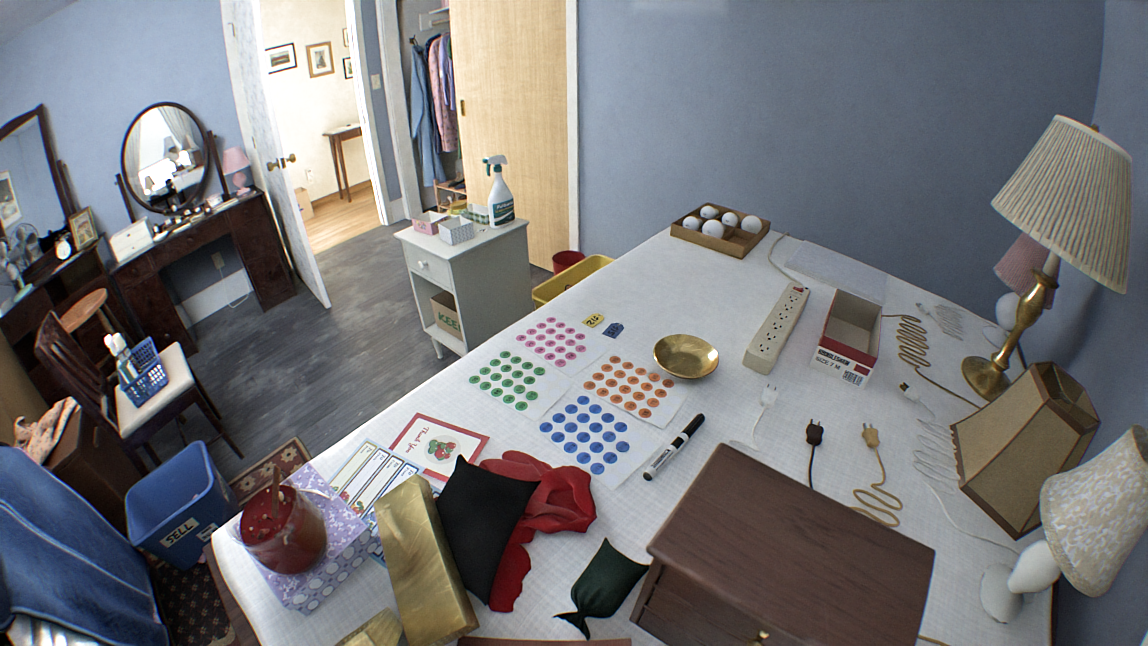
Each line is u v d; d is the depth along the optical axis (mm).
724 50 1247
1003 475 386
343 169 3632
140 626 510
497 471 502
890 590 196
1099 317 470
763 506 261
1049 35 459
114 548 623
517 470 504
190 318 2119
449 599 341
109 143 1231
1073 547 177
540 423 587
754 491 271
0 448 304
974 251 994
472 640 335
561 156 2016
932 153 961
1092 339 488
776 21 1070
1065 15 372
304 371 1811
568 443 559
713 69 1314
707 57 1301
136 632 484
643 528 458
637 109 1606
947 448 501
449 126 2933
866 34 905
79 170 1111
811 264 952
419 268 1463
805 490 267
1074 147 289
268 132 1645
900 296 877
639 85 1538
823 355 648
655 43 1390
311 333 2059
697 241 1048
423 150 3100
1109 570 131
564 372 672
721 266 963
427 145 3080
